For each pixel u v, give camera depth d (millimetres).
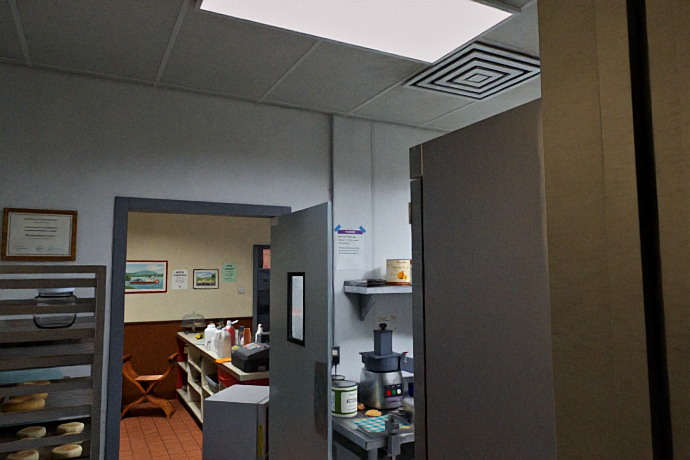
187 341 6065
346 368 3257
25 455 1497
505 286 1045
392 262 3265
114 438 2595
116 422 2606
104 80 2729
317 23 2100
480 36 2212
